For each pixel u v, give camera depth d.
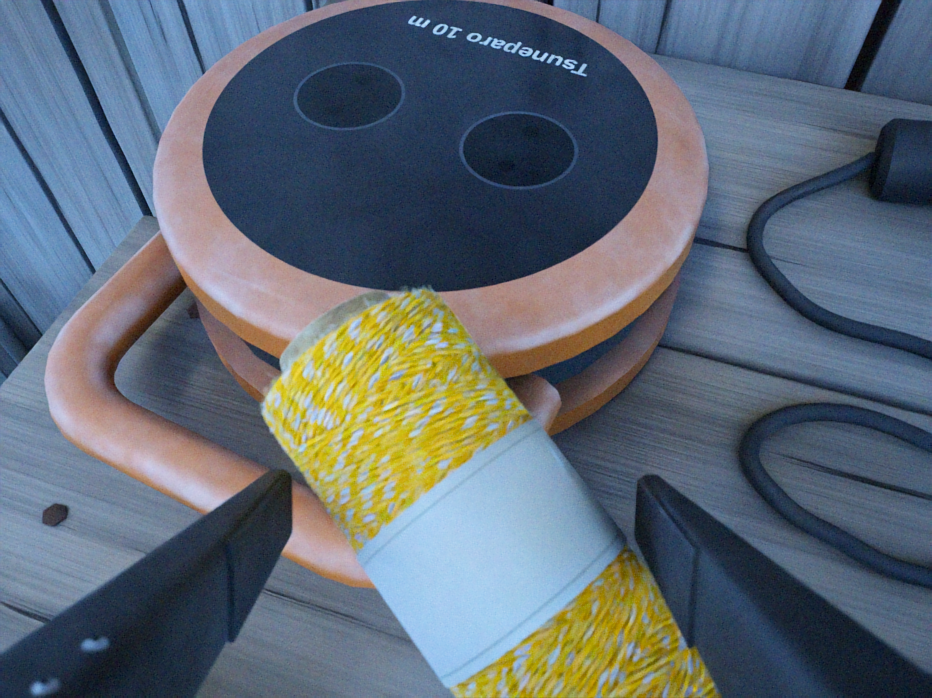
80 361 0.262
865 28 0.413
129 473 0.247
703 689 0.139
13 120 0.717
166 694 0.098
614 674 0.135
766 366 0.325
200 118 0.295
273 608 0.263
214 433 0.303
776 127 0.415
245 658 0.253
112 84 0.636
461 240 0.256
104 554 0.274
